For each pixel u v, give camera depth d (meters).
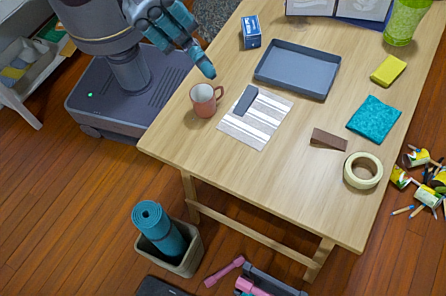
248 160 1.100
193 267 1.589
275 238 1.718
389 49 1.268
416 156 1.785
